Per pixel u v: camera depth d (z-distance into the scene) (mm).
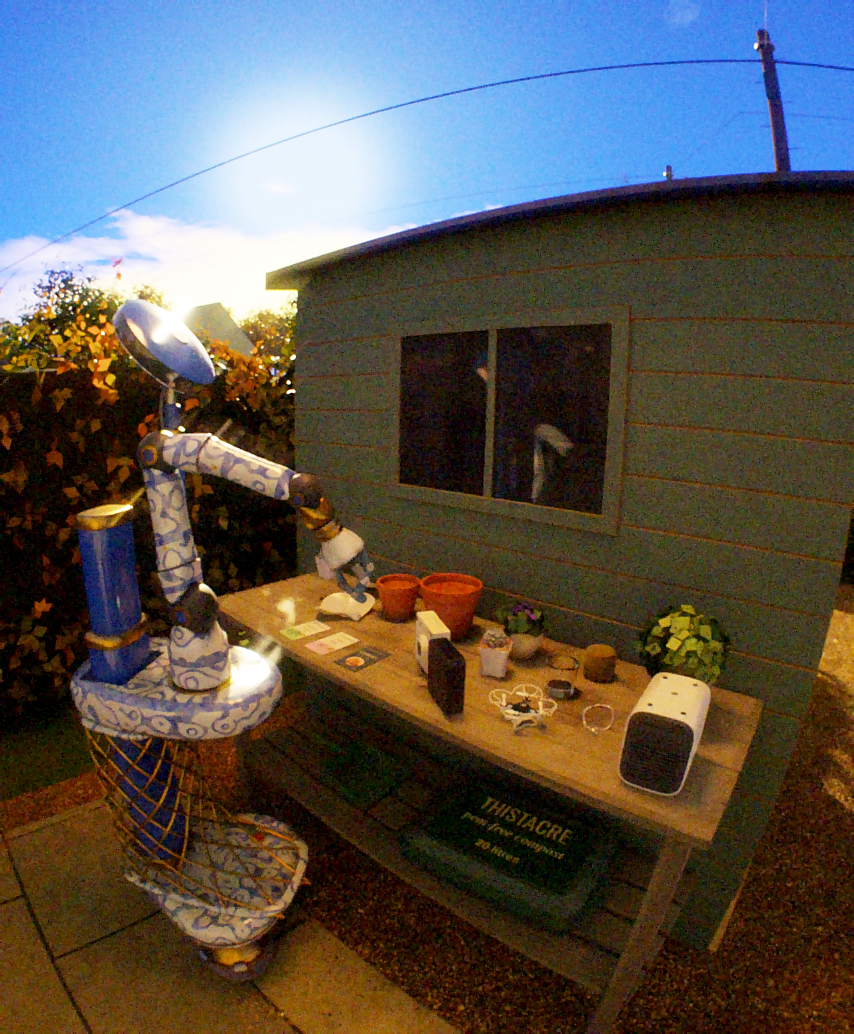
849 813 1610
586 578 1317
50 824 1540
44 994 883
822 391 897
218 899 1133
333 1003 1063
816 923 1156
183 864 1233
